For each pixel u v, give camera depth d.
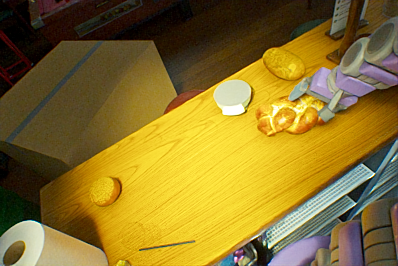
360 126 0.700
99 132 1.323
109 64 1.551
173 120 0.900
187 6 3.407
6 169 2.478
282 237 0.901
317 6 2.958
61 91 1.506
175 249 0.625
